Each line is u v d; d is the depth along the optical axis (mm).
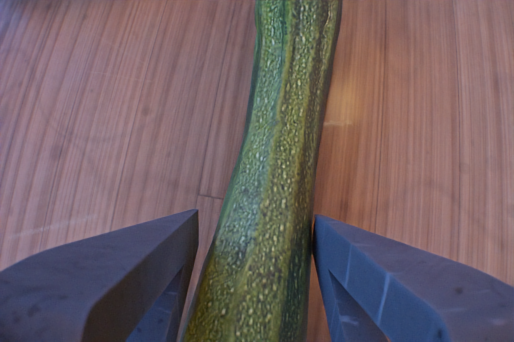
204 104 161
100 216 153
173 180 154
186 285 113
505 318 53
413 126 153
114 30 176
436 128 152
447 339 52
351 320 100
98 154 160
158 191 154
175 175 155
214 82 164
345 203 147
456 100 154
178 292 104
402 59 161
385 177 148
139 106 164
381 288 76
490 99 153
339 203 147
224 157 155
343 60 162
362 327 99
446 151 149
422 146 150
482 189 144
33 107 169
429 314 58
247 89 162
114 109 165
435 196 145
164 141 159
